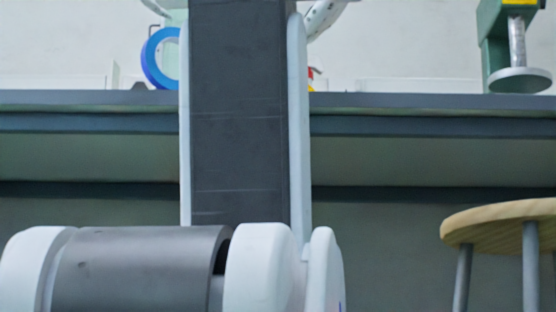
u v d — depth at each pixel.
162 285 0.652
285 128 1.038
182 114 1.064
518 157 2.017
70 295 0.658
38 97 1.730
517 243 1.461
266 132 1.040
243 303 0.636
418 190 2.245
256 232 0.682
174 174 2.185
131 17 2.424
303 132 1.071
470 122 1.750
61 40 2.408
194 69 1.057
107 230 0.710
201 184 1.047
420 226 2.275
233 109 1.047
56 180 2.255
